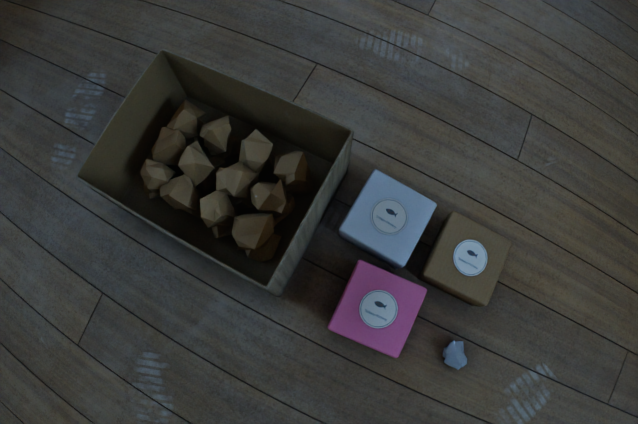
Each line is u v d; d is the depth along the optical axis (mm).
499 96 837
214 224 698
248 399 703
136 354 722
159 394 704
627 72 856
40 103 854
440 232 721
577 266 746
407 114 824
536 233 766
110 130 656
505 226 768
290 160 700
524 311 729
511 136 812
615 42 879
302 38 871
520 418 681
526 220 770
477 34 873
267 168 750
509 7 895
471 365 709
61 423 685
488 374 704
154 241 772
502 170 795
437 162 800
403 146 808
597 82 847
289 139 791
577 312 725
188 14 897
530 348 712
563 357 705
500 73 848
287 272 676
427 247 762
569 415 676
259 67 855
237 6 898
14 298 746
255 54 863
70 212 788
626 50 874
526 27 881
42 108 850
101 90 854
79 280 755
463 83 841
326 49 863
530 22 885
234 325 734
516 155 802
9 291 749
